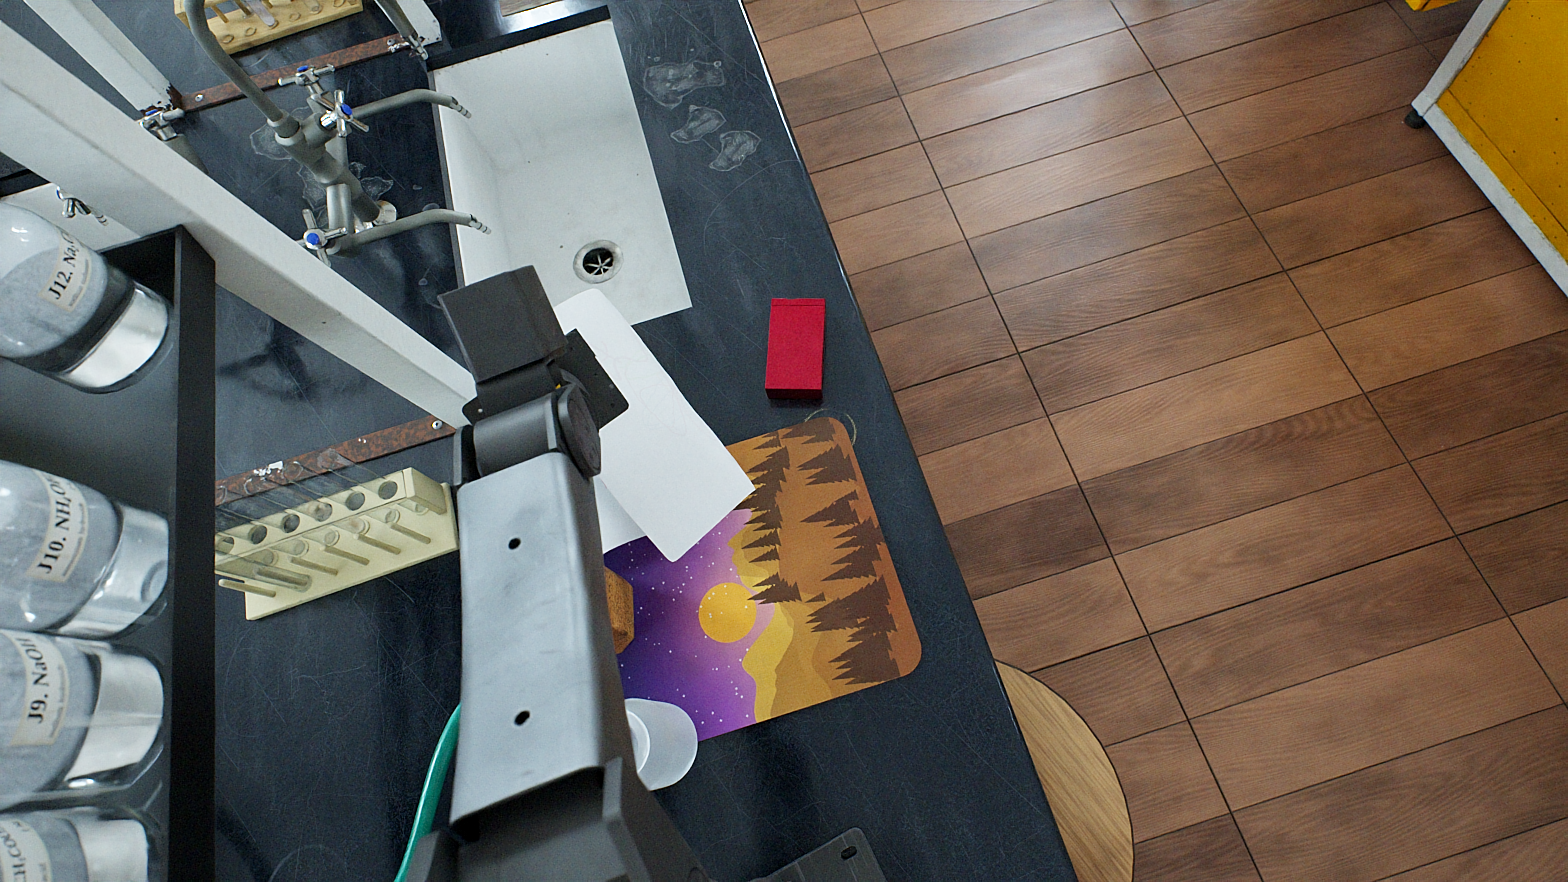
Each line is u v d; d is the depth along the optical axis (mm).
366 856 683
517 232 1165
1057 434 1609
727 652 718
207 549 431
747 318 850
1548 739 1330
